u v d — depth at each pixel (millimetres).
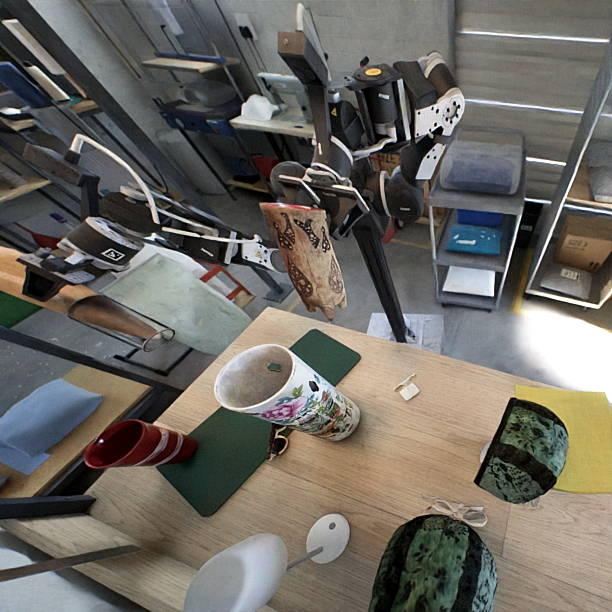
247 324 1771
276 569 283
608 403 629
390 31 1689
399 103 383
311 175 365
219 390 340
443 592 245
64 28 1943
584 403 629
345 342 724
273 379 437
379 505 508
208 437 573
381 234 645
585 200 1266
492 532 486
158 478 530
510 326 1883
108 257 361
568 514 503
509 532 486
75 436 1251
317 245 349
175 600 372
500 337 1827
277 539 307
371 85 347
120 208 342
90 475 1316
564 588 443
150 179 2593
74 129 1118
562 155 1937
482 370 678
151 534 479
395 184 547
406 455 560
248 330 744
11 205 1940
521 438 323
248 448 561
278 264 560
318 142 351
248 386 394
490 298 1844
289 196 375
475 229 1555
